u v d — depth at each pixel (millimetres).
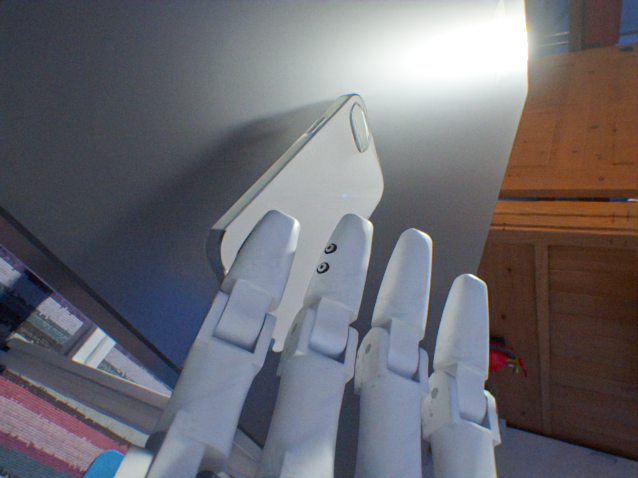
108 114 139
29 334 849
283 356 100
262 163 204
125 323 150
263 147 204
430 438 104
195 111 169
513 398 2510
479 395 109
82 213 134
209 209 178
